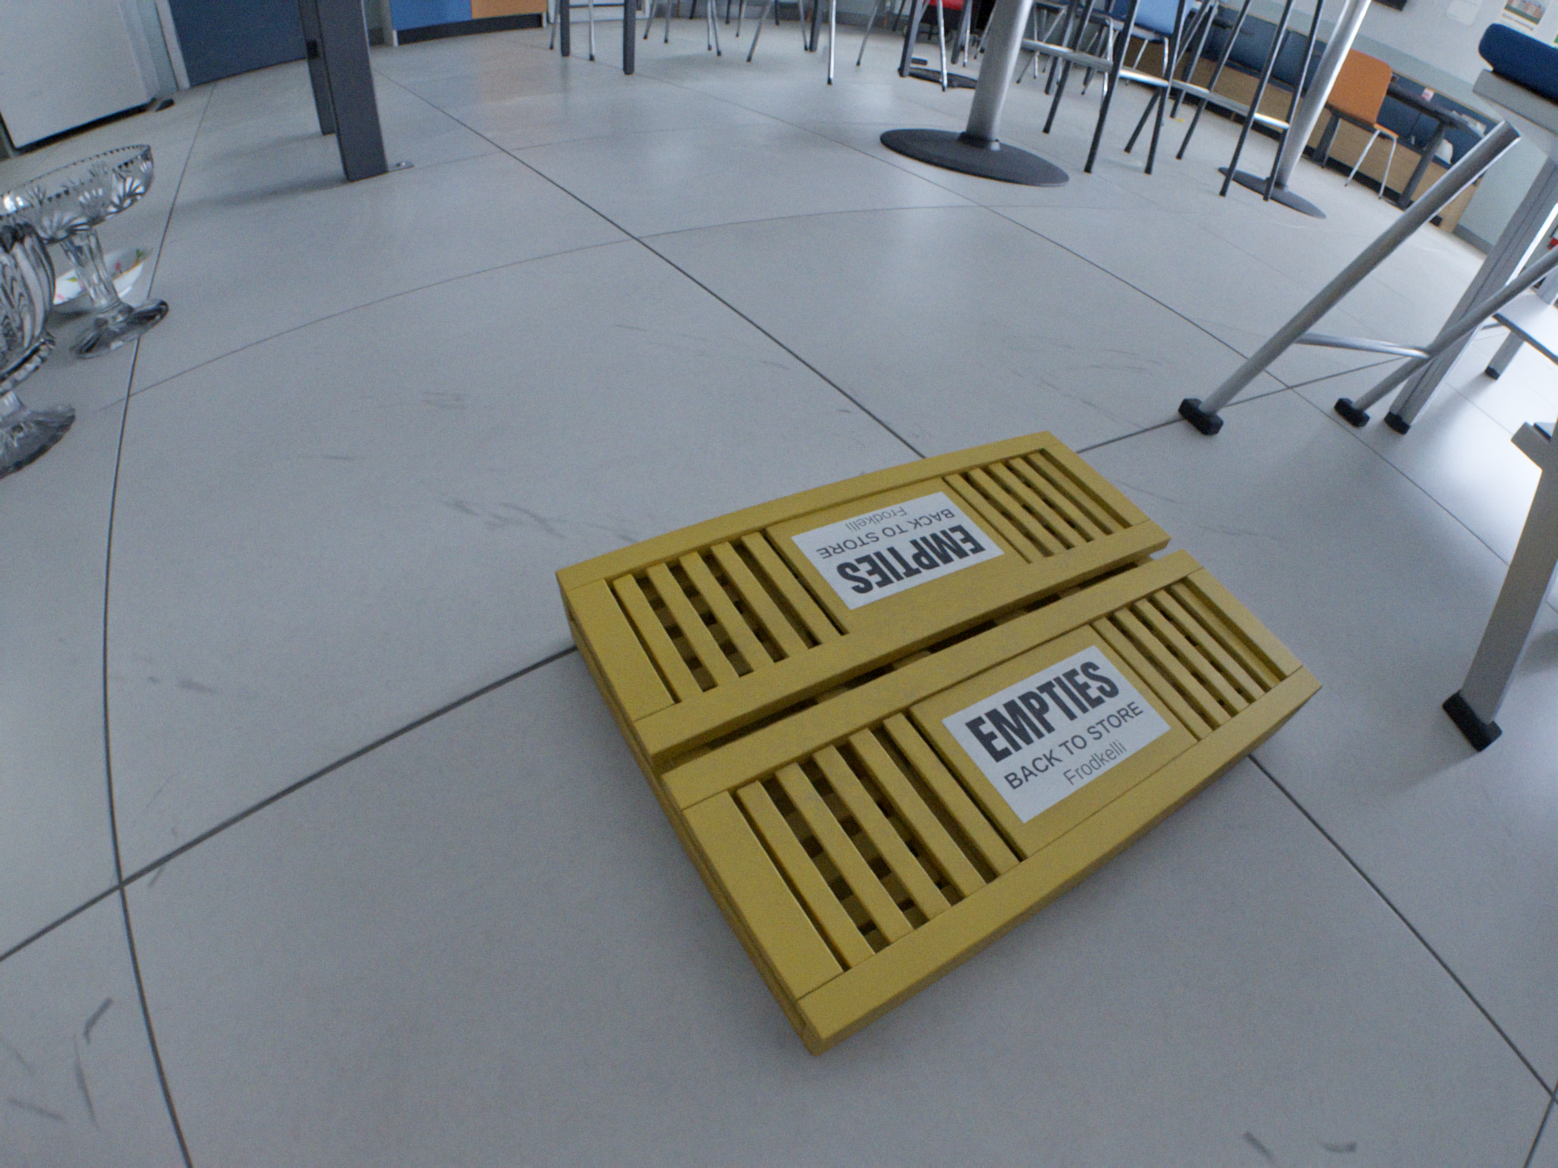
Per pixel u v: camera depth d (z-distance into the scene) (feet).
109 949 0.860
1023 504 1.760
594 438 1.819
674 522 1.677
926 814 1.151
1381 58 11.552
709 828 1.056
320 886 1.041
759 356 2.192
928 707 1.267
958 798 1.178
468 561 1.501
